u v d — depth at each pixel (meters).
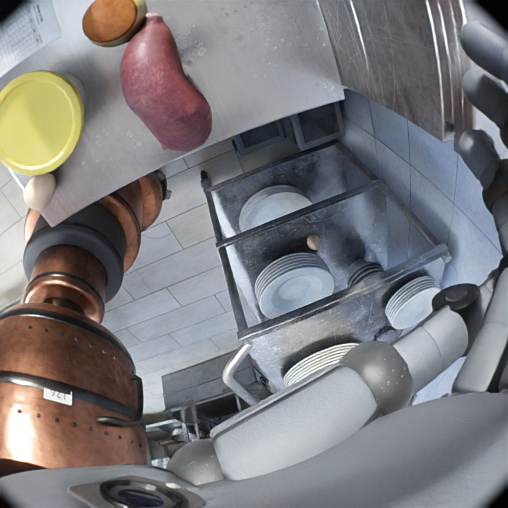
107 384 0.444
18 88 0.201
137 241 0.915
